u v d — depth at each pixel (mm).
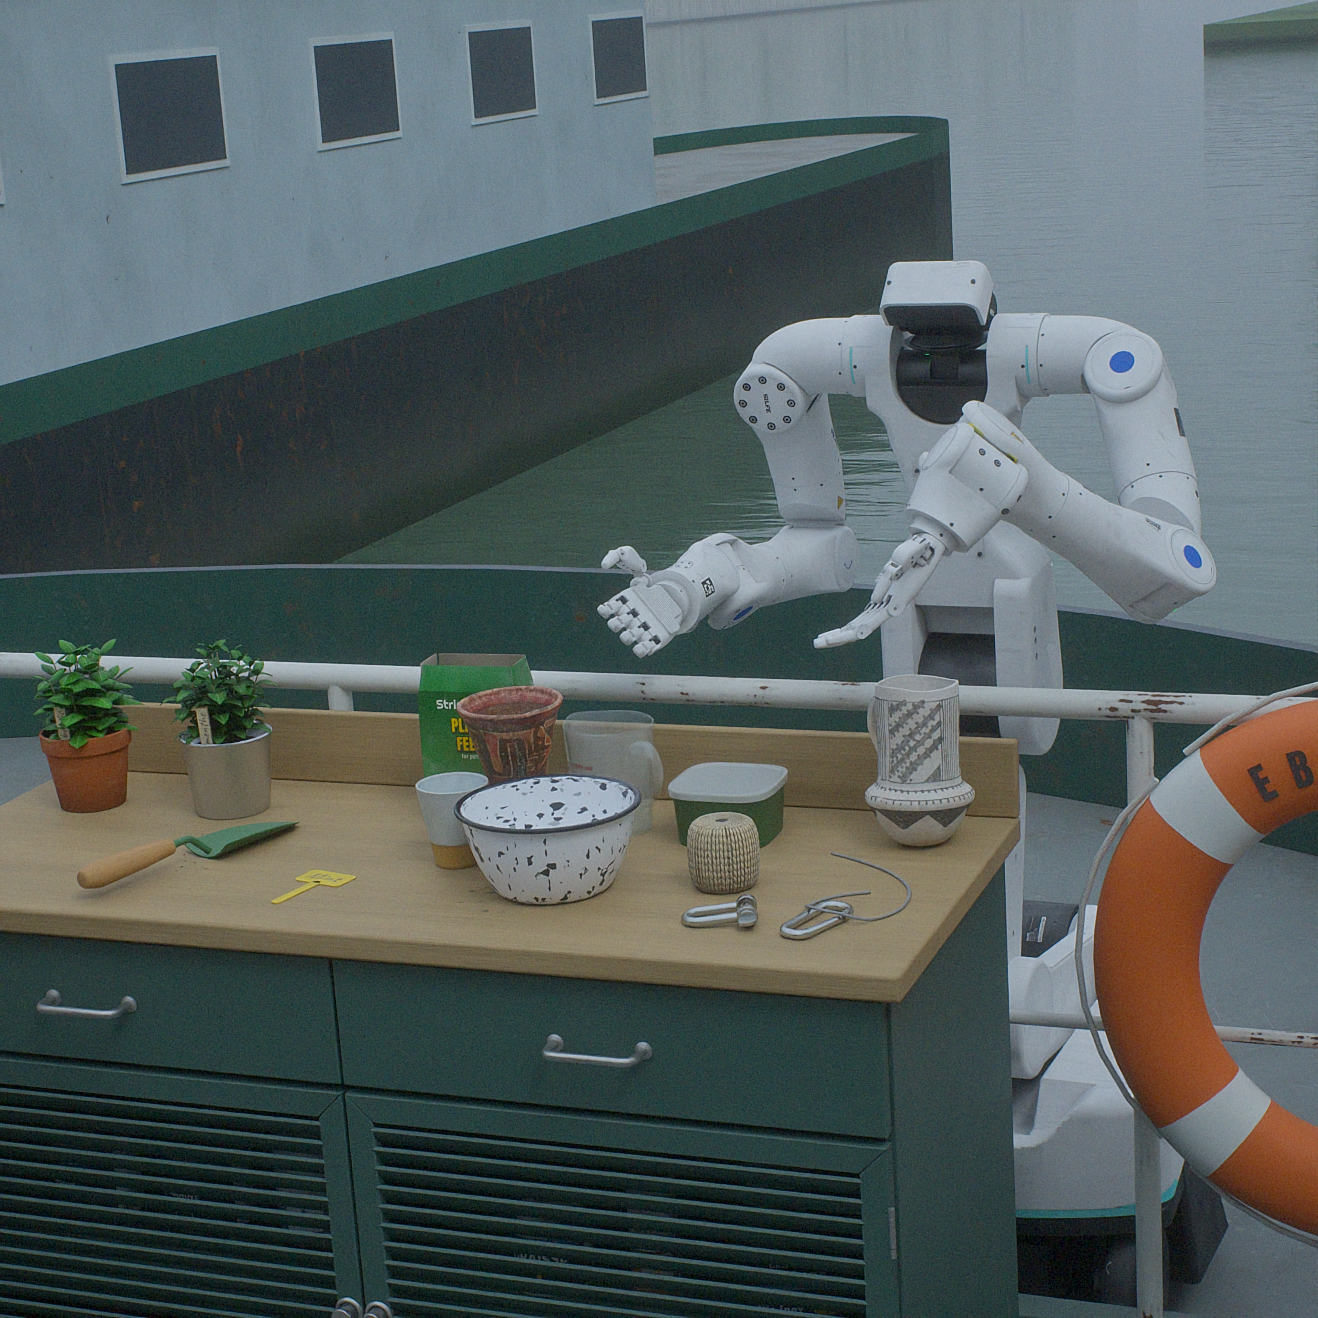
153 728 3350
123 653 6779
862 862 2844
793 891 2773
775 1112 2624
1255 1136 2883
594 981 2662
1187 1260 3506
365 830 3076
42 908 2878
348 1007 2777
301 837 3066
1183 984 2878
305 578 6636
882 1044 2563
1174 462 3108
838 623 6061
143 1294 2994
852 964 2557
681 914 2727
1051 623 3407
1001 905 2985
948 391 3267
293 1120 2840
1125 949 2879
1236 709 2879
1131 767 2942
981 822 2957
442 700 3047
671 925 2697
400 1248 2832
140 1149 2937
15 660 3455
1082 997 2950
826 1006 2574
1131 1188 3343
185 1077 2880
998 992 2984
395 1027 2762
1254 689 5343
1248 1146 2885
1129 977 2885
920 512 2840
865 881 2789
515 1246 2783
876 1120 2586
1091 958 3669
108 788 3214
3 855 3073
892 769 2856
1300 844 5334
